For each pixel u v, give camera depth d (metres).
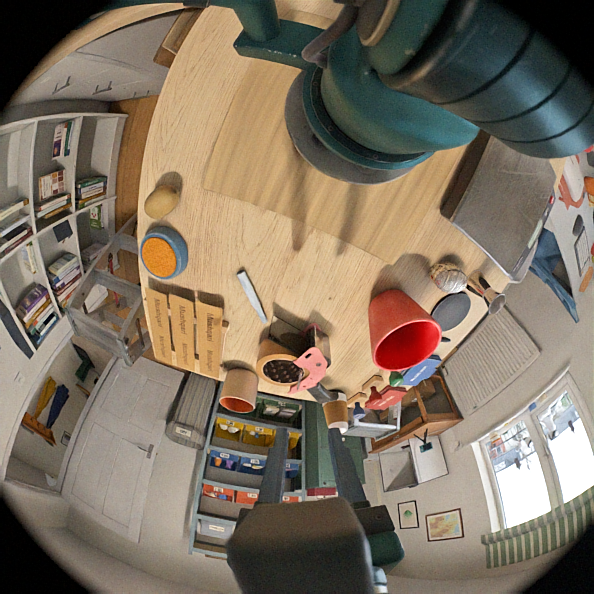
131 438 1.213
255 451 1.845
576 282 0.450
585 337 0.447
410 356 0.301
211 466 1.528
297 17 0.070
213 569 0.613
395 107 0.055
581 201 0.184
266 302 0.334
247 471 1.603
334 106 0.078
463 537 0.551
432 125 0.060
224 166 0.198
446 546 0.606
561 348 0.639
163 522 0.828
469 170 0.177
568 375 0.568
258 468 1.636
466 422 1.256
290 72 0.129
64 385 1.618
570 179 0.170
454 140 0.064
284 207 0.233
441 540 0.688
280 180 0.213
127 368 1.705
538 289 0.923
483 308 0.346
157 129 0.160
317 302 0.335
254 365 0.438
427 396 1.584
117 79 0.199
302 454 1.689
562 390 0.584
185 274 0.300
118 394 1.453
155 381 1.794
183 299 0.304
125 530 0.483
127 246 0.848
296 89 0.118
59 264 0.607
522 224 0.185
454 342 0.407
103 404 1.273
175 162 0.195
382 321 0.268
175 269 0.267
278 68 0.125
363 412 0.478
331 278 0.308
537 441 0.611
